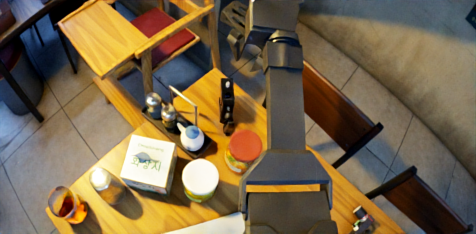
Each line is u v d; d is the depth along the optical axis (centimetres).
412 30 148.4
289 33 32.7
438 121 170.2
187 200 68.1
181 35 117.7
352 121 76.3
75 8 134.5
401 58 168.1
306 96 86.5
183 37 117.2
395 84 185.2
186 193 64.0
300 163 28.9
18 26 91.6
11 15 87.7
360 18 174.2
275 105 31.1
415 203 69.7
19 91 116.4
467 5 105.6
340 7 180.4
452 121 159.1
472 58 121.6
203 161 62.5
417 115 184.0
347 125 78.9
